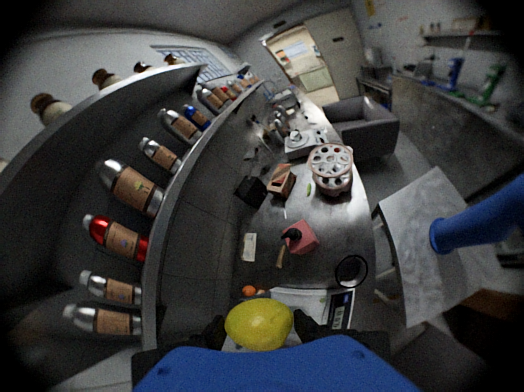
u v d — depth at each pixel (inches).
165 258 11.04
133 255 5.08
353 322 4.94
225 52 35.06
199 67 11.59
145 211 7.28
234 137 29.11
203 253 16.40
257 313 2.52
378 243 26.09
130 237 5.40
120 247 4.21
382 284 16.79
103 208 5.13
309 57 76.19
